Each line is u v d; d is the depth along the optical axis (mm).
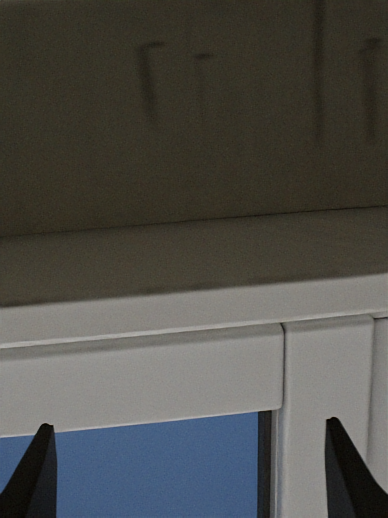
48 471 220
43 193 597
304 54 590
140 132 593
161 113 590
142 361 620
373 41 594
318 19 583
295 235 594
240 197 620
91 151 592
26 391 615
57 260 566
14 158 586
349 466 209
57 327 527
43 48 563
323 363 643
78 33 563
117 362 618
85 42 566
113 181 602
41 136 583
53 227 607
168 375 628
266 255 566
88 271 550
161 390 631
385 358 677
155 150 599
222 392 639
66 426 630
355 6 583
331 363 645
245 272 544
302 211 631
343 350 642
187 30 573
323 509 692
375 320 665
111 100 582
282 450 670
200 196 615
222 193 617
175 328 539
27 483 206
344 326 636
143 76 579
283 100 599
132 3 561
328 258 559
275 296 541
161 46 574
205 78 586
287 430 660
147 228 610
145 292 529
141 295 528
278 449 682
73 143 588
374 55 598
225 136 602
